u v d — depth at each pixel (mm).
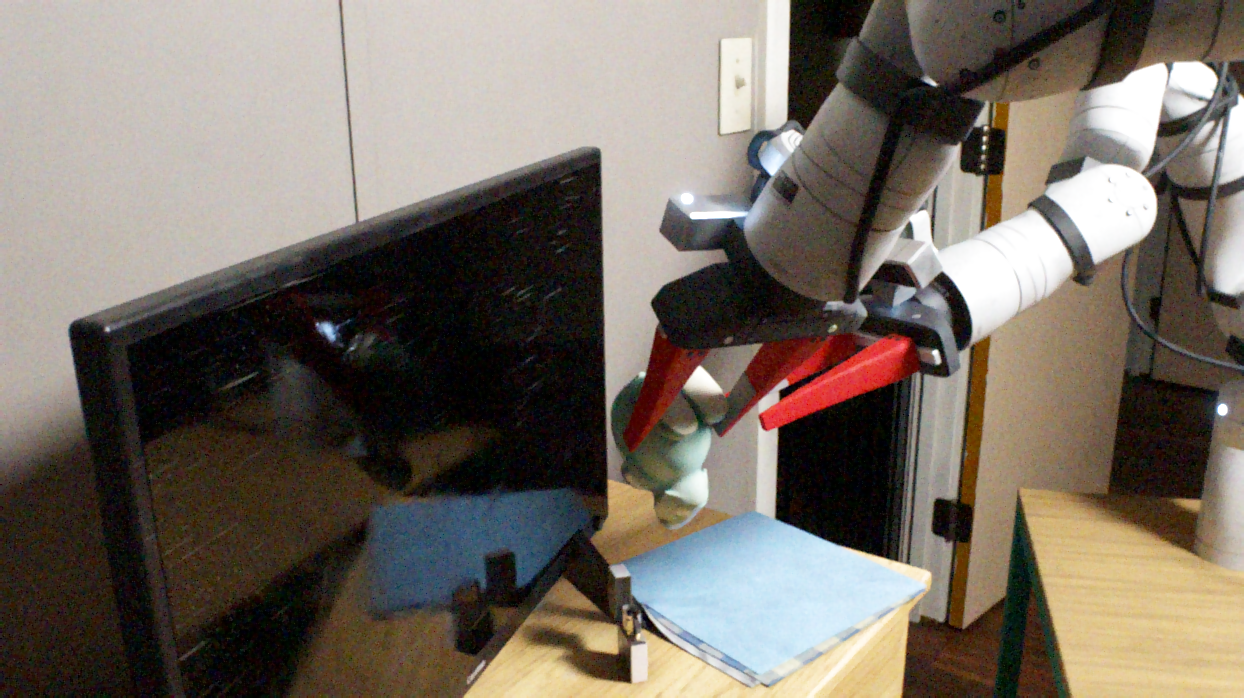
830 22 4189
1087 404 2611
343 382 564
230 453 482
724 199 653
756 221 589
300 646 545
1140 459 3251
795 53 4013
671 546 1054
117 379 414
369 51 904
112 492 427
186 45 772
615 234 1218
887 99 508
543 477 838
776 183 576
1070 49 458
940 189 2137
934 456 2301
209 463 469
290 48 842
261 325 496
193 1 770
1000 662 1477
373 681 617
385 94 926
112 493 427
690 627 913
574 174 846
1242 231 1120
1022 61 449
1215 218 1096
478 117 1018
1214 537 1209
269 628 519
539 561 845
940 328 750
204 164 800
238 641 497
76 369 414
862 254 553
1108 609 1130
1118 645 1065
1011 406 2295
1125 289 1158
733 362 1476
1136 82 899
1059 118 2185
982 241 829
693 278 615
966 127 525
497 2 1012
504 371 754
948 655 2287
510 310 755
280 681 531
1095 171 848
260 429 501
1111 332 2630
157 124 765
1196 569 1205
